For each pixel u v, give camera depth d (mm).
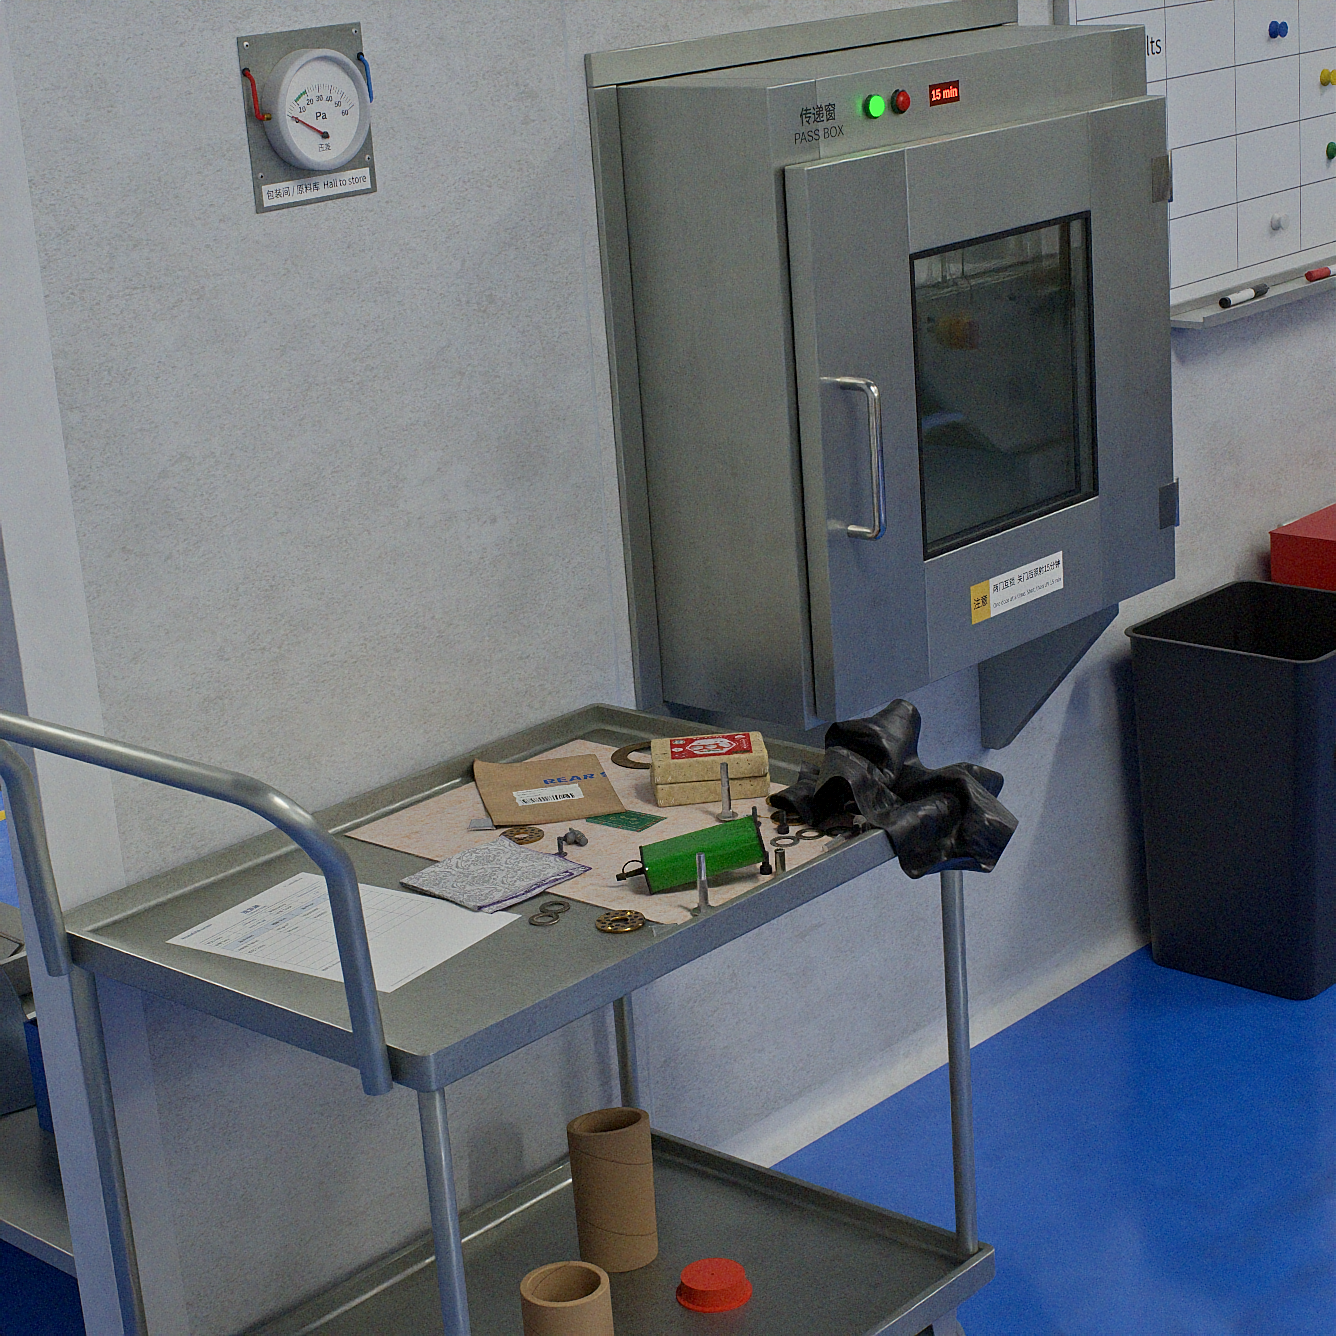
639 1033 3497
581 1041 3417
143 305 2761
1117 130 3487
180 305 2795
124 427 2766
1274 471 4464
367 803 3034
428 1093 2389
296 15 2849
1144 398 3625
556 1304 2754
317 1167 3116
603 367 3267
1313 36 4332
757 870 2791
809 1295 3074
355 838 2975
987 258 3741
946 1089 3872
